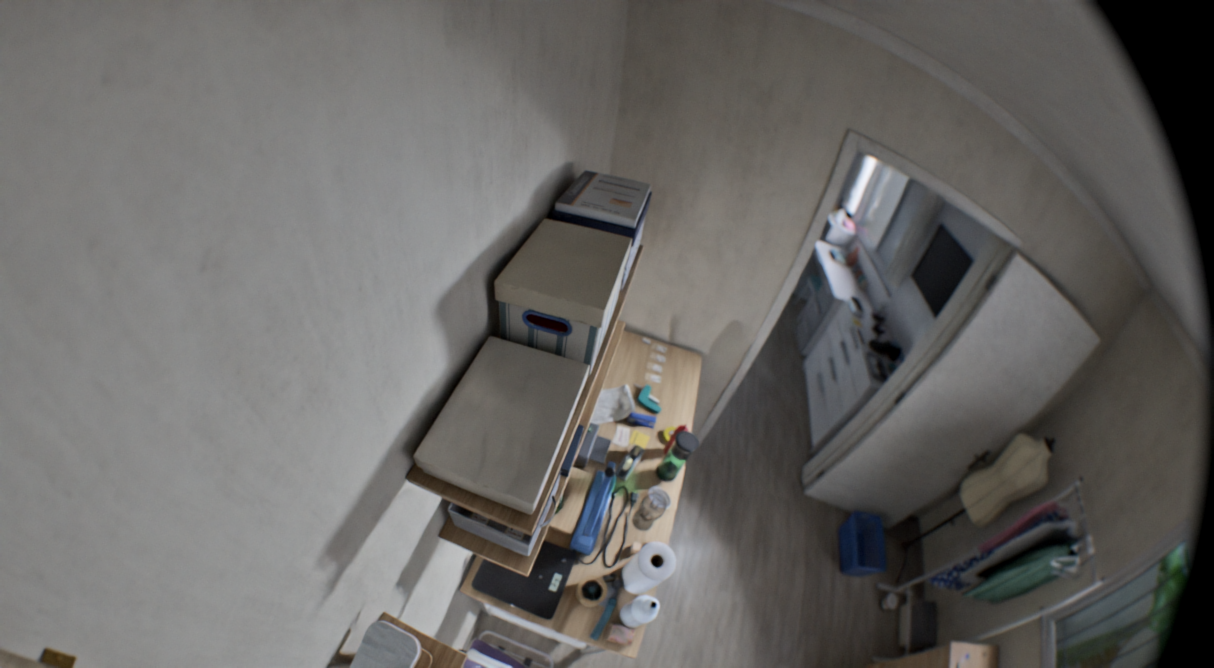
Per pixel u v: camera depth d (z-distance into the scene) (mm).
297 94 231
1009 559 827
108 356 166
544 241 796
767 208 1319
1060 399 849
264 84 200
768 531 2197
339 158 305
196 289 222
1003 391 1047
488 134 533
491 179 598
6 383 95
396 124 353
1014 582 797
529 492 575
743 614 1878
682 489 2416
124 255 159
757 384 2991
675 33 979
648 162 1408
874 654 1559
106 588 172
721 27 893
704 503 2348
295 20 189
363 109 303
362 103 298
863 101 824
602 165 1336
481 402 679
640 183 977
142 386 197
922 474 1660
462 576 1277
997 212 719
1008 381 1002
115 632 175
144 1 83
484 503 624
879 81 736
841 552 2018
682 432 1329
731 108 1103
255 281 273
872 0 408
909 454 1645
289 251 296
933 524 1857
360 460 509
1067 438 769
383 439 552
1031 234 640
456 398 684
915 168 859
